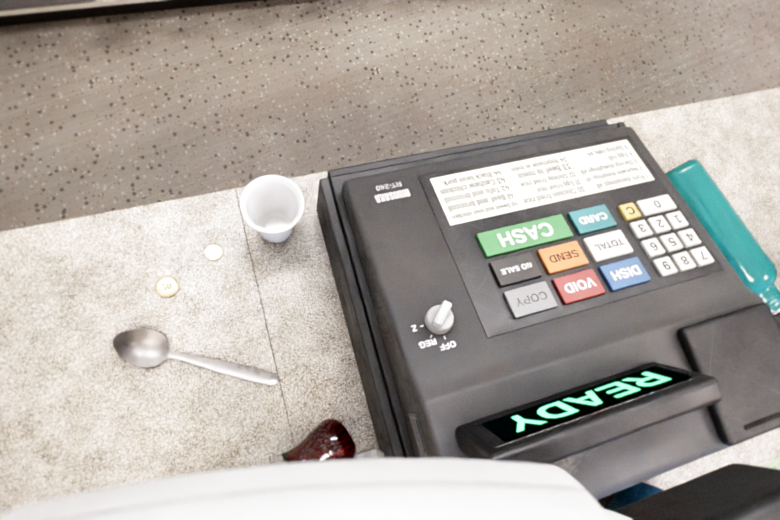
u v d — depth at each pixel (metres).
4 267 0.579
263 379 0.595
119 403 0.562
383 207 0.523
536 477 0.054
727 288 0.517
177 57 1.723
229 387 0.586
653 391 0.397
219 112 1.696
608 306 0.492
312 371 0.608
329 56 1.831
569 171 0.573
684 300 0.505
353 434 0.596
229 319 0.607
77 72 1.646
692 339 0.467
